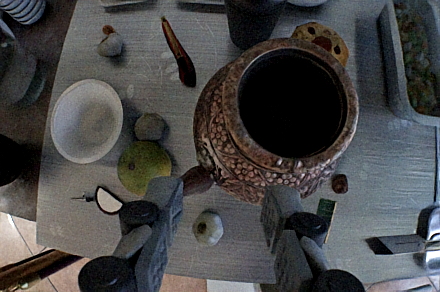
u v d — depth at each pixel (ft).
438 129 1.212
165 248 0.231
